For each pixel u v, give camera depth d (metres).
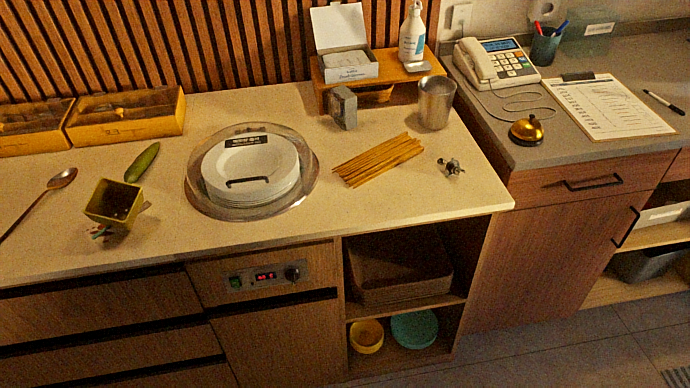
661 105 1.179
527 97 1.224
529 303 1.526
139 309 1.051
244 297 1.093
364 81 1.208
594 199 1.188
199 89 1.360
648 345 1.656
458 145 1.141
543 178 1.093
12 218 0.989
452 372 1.601
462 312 1.389
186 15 1.206
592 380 1.567
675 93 1.220
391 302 1.306
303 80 1.401
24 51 1.195
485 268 1.325
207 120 1.253
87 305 1.007
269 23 1.276
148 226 0.961
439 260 1.335
